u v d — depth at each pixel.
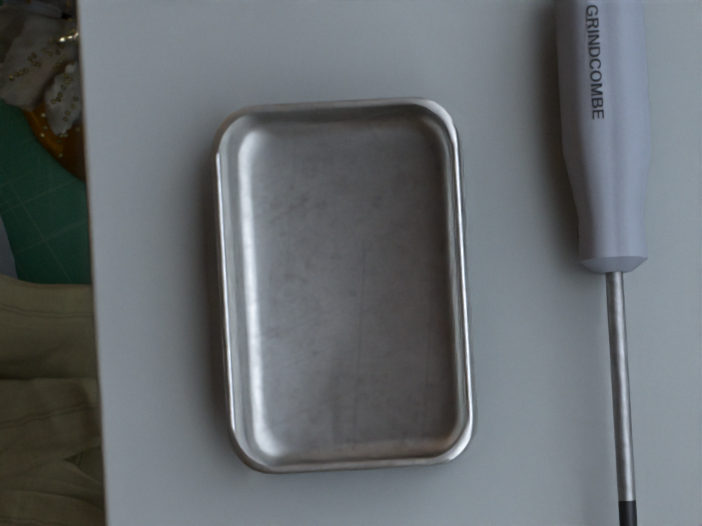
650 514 0.593
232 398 0.571
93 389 1.000
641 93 0.572
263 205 0.590
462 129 0.593
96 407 1.000
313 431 0.590
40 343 0.981
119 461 0.593
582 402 0.593
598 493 0.593
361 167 0.590
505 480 0.593
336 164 0.590
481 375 0.593
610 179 0.567
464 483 0.593
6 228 1.013
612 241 0.568
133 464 0.593
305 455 0.588
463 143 0.593
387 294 0.590
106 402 0.593
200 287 0.593
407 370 0.590
